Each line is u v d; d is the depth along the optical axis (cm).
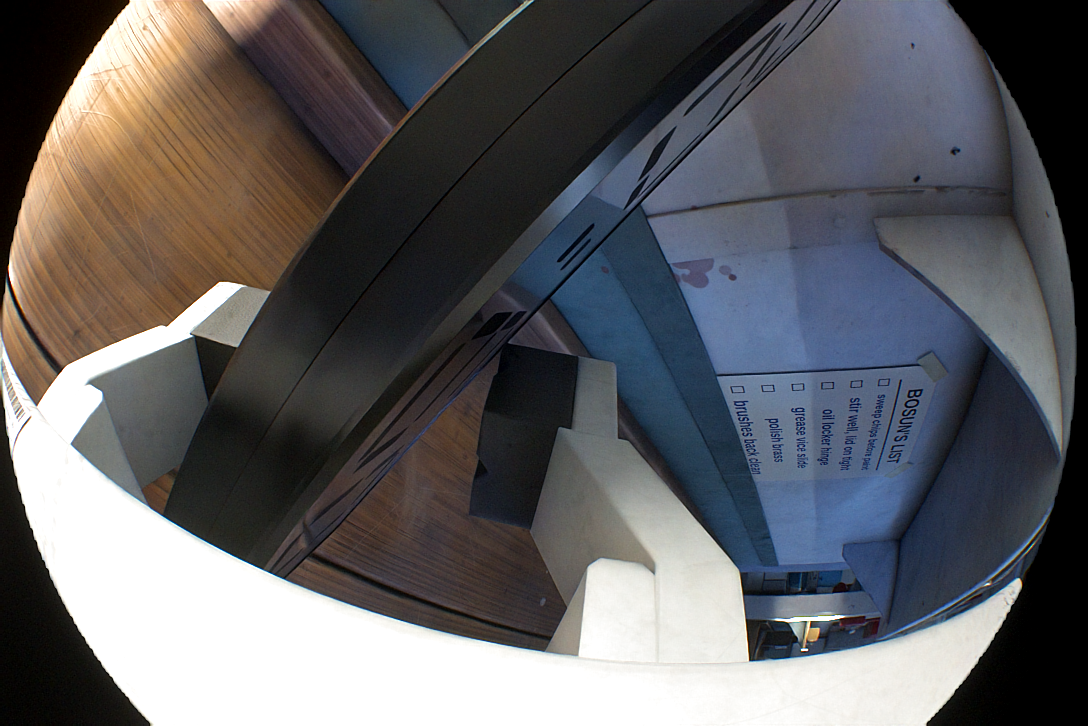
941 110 13.8
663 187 24.6
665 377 39.0
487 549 34.7
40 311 10.4
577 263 9.7
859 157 18.7
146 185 15.7
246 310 6.2
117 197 14.3
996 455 20.5
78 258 12.6
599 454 5.1
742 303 29.8
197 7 15.3
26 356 9.4
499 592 35.4
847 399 34.3
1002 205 14.9
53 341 11.3
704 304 31.0
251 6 16.5
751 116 19.4
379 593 26.2
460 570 32.2
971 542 22.7
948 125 14.2
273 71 20.4
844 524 57.5
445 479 32.0
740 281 28.4
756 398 37.7
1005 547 14.2
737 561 83.8
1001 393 20.5
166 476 16.6
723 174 22.7
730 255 26.6
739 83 6.2
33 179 7.6
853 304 26.6
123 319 15.2
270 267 22.3
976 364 25.6
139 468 5.1
